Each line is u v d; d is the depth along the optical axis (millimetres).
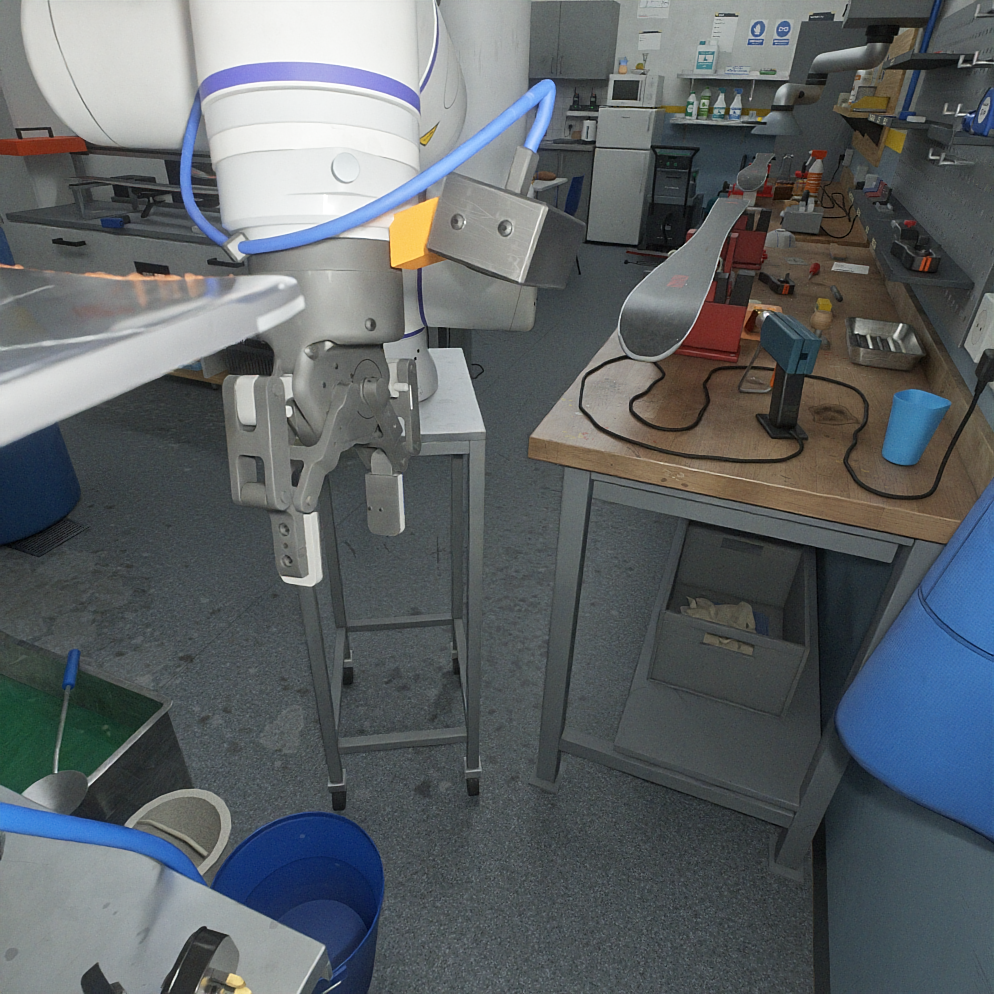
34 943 402
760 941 1262
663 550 2334
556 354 4041
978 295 1118
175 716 1676
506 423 3190
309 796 1496
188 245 2974
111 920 414
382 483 399
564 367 3854
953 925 757
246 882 1148
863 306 1755
